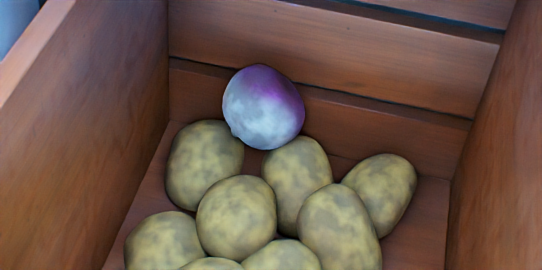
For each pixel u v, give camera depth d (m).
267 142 0.648
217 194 0.609
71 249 0.540
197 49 0.689
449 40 0.626
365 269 0.595
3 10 0.491
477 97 0.658
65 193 0.504
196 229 0.607
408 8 0.614
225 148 0.668
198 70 0.712
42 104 0.436
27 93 0.413
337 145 0.730
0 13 0.489
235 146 0.676
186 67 0.713
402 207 0.647
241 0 0.644
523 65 0.515
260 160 0.727
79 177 0.525
